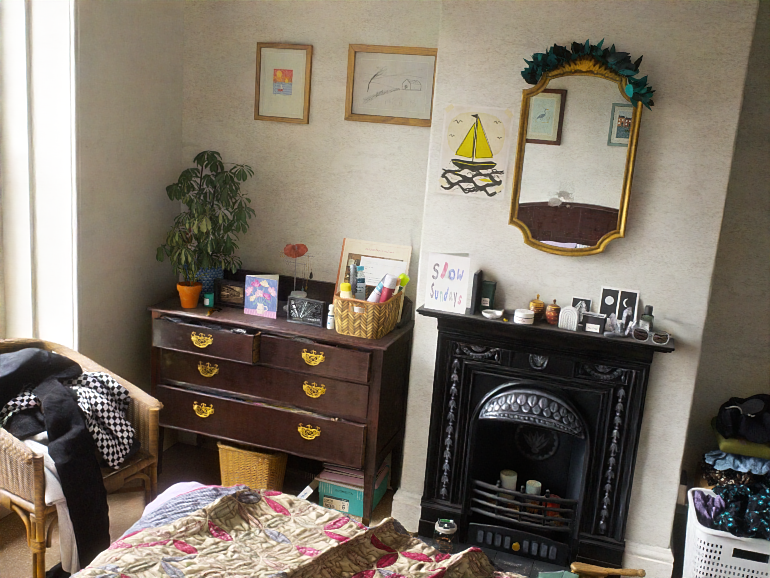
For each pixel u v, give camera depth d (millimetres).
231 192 3406
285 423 3321
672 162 2805
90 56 3093
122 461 2805
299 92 3527
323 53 3474
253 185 3696
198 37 3647
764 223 3045
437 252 3044
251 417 3368
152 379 3530
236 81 3628
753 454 2939
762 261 3072
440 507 3290
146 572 1888
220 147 3714
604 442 3029
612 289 2946
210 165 3543
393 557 2052
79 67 3045
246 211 3465
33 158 3158
